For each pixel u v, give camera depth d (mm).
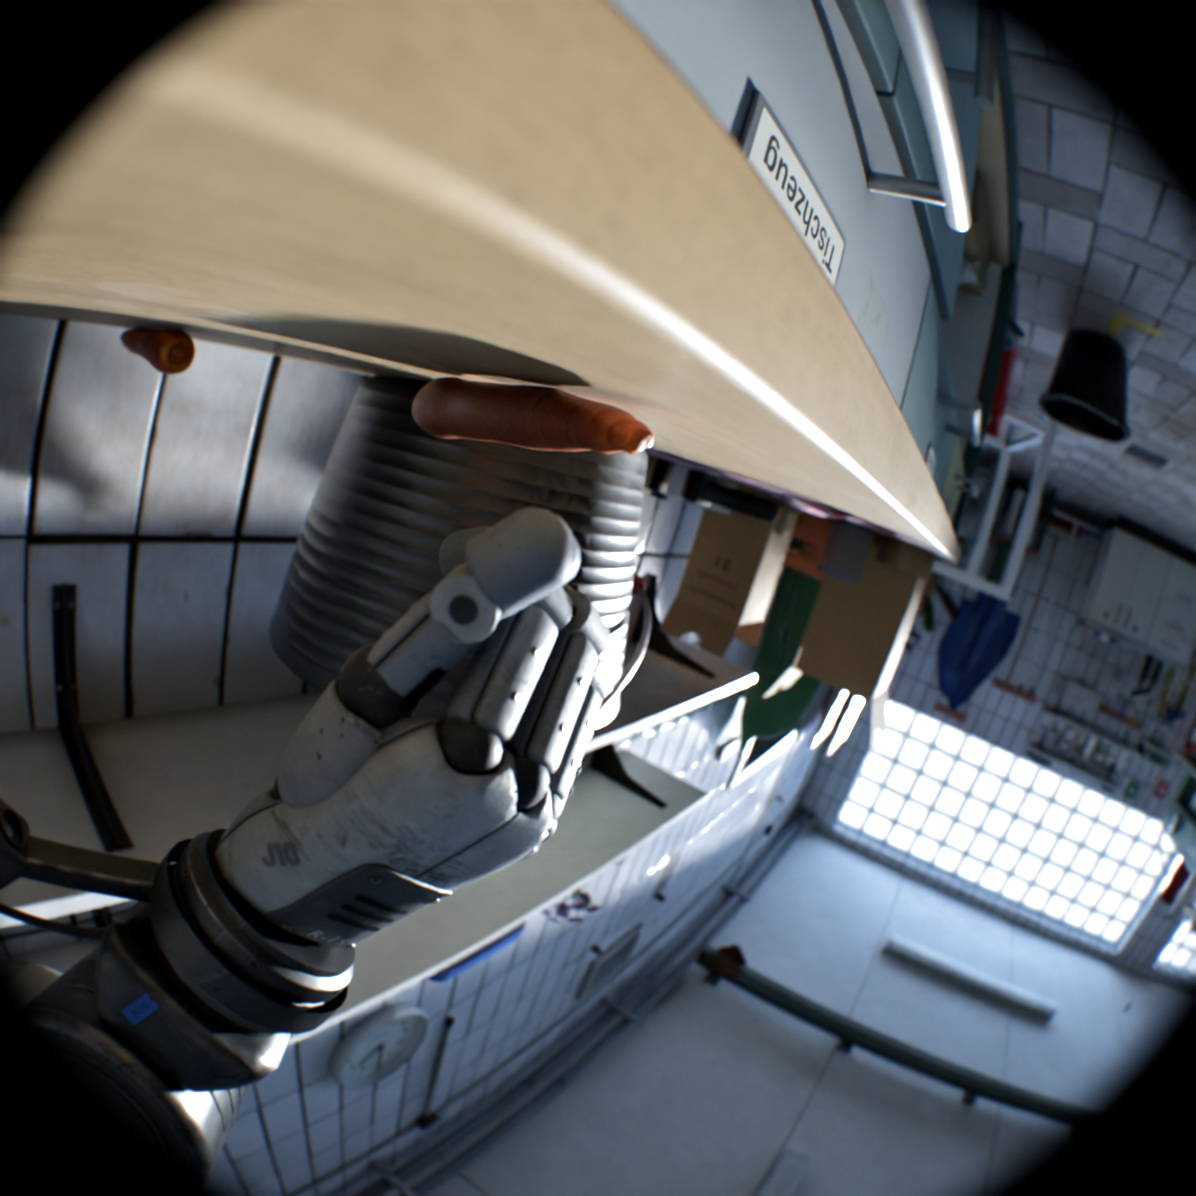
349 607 423
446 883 144
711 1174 1831
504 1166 1712
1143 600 3337
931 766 4815
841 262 206
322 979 134
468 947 835
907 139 238
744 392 93
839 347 115
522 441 194
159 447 496
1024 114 677
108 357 414
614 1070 2379
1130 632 3403
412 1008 1208
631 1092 2261
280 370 579
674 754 1995
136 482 488
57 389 381
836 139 172
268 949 123
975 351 1146
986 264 1045
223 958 119
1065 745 3950
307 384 613
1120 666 3791
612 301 60
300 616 446
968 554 4371
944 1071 2414
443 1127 1762
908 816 4915
